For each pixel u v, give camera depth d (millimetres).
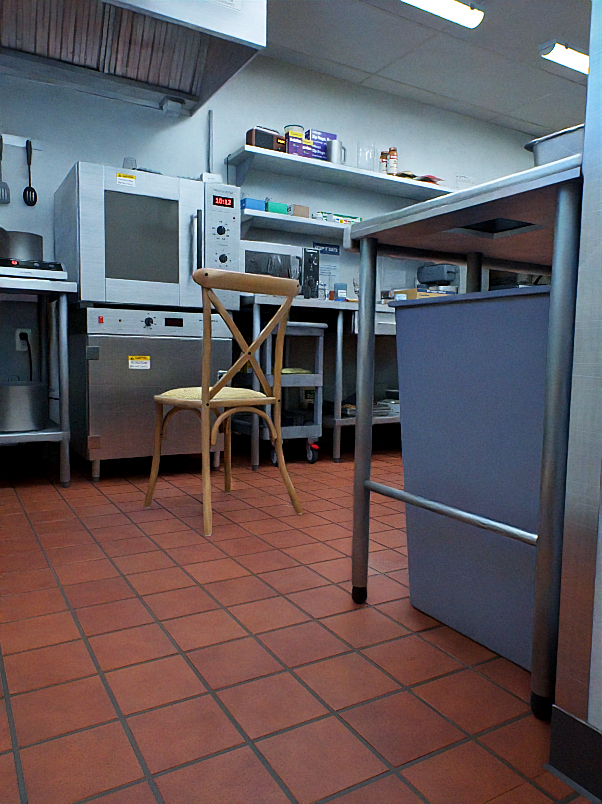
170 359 2840
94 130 3248
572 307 955
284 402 3873
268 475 3005
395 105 4234
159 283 2769
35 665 1167
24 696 1063
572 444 856
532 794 848
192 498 2507
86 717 1005
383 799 832
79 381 2823
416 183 4005
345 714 1024
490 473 1209
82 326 2723
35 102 3095
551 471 980
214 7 2560
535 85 4053
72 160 3205
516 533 1054
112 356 2704
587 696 848
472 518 1142
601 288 812
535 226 1296
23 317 3147
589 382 831
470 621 1294
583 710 854
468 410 1246
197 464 3266
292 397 4007
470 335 1224
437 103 4359
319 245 4013
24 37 2903
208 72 3242
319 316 3608
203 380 2047
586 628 846
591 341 826
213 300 2000
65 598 1484
